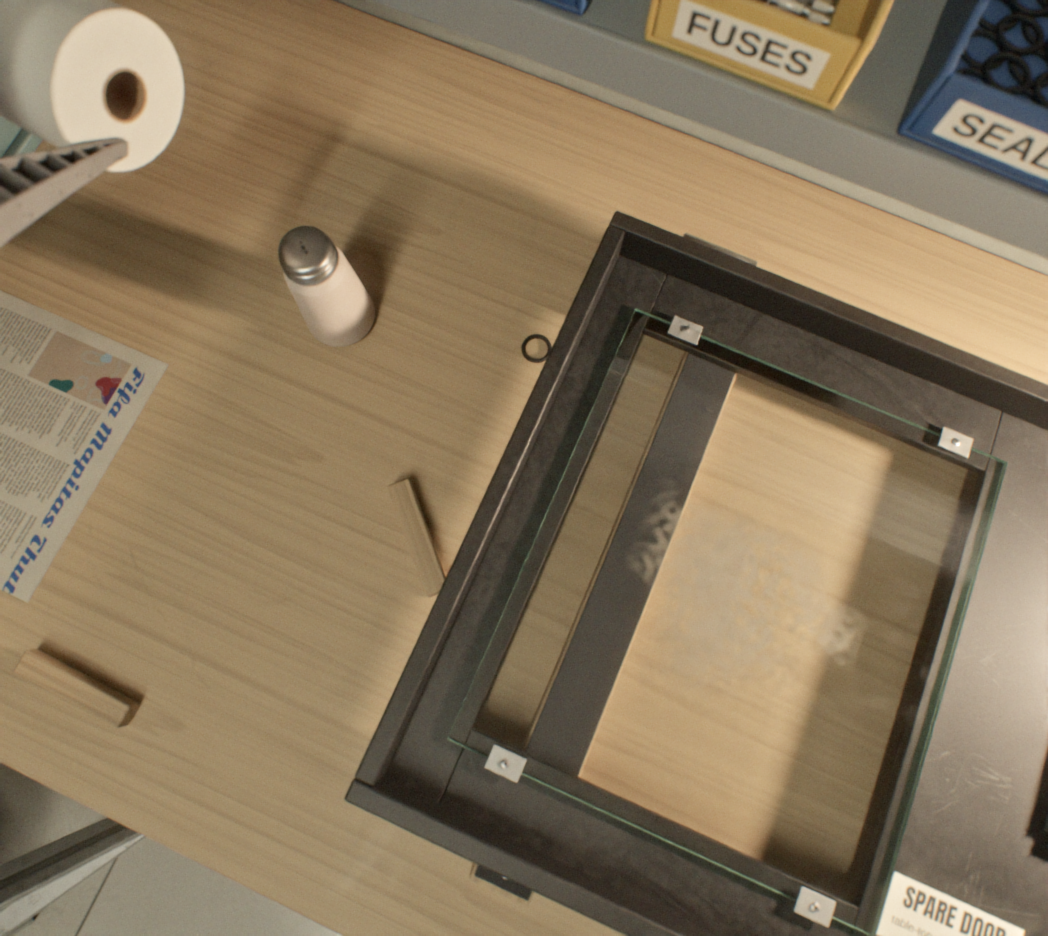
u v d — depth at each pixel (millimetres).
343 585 530
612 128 629
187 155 616
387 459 554
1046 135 315
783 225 608
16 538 534
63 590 526
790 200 614
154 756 500
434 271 592
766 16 320
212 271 590
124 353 570
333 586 530
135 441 554
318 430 558
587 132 627
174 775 497
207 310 581
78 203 603
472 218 605
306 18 652
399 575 533
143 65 362
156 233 597
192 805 492
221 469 550
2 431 553
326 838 489
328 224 601
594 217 607
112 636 519
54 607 523
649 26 351
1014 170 338
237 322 579
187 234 597
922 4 370
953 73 311
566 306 587
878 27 308
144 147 387
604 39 359
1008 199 344
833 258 601
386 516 543
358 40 647
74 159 346
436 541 539
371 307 566
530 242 600
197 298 584
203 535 537
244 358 572
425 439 558
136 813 491
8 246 592
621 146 624
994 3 366
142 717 506
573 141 625
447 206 607
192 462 551
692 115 381
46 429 554
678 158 622
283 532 539
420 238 600
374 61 642
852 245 605
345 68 640
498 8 369
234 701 509
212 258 592
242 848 486
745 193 615
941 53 326
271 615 524
